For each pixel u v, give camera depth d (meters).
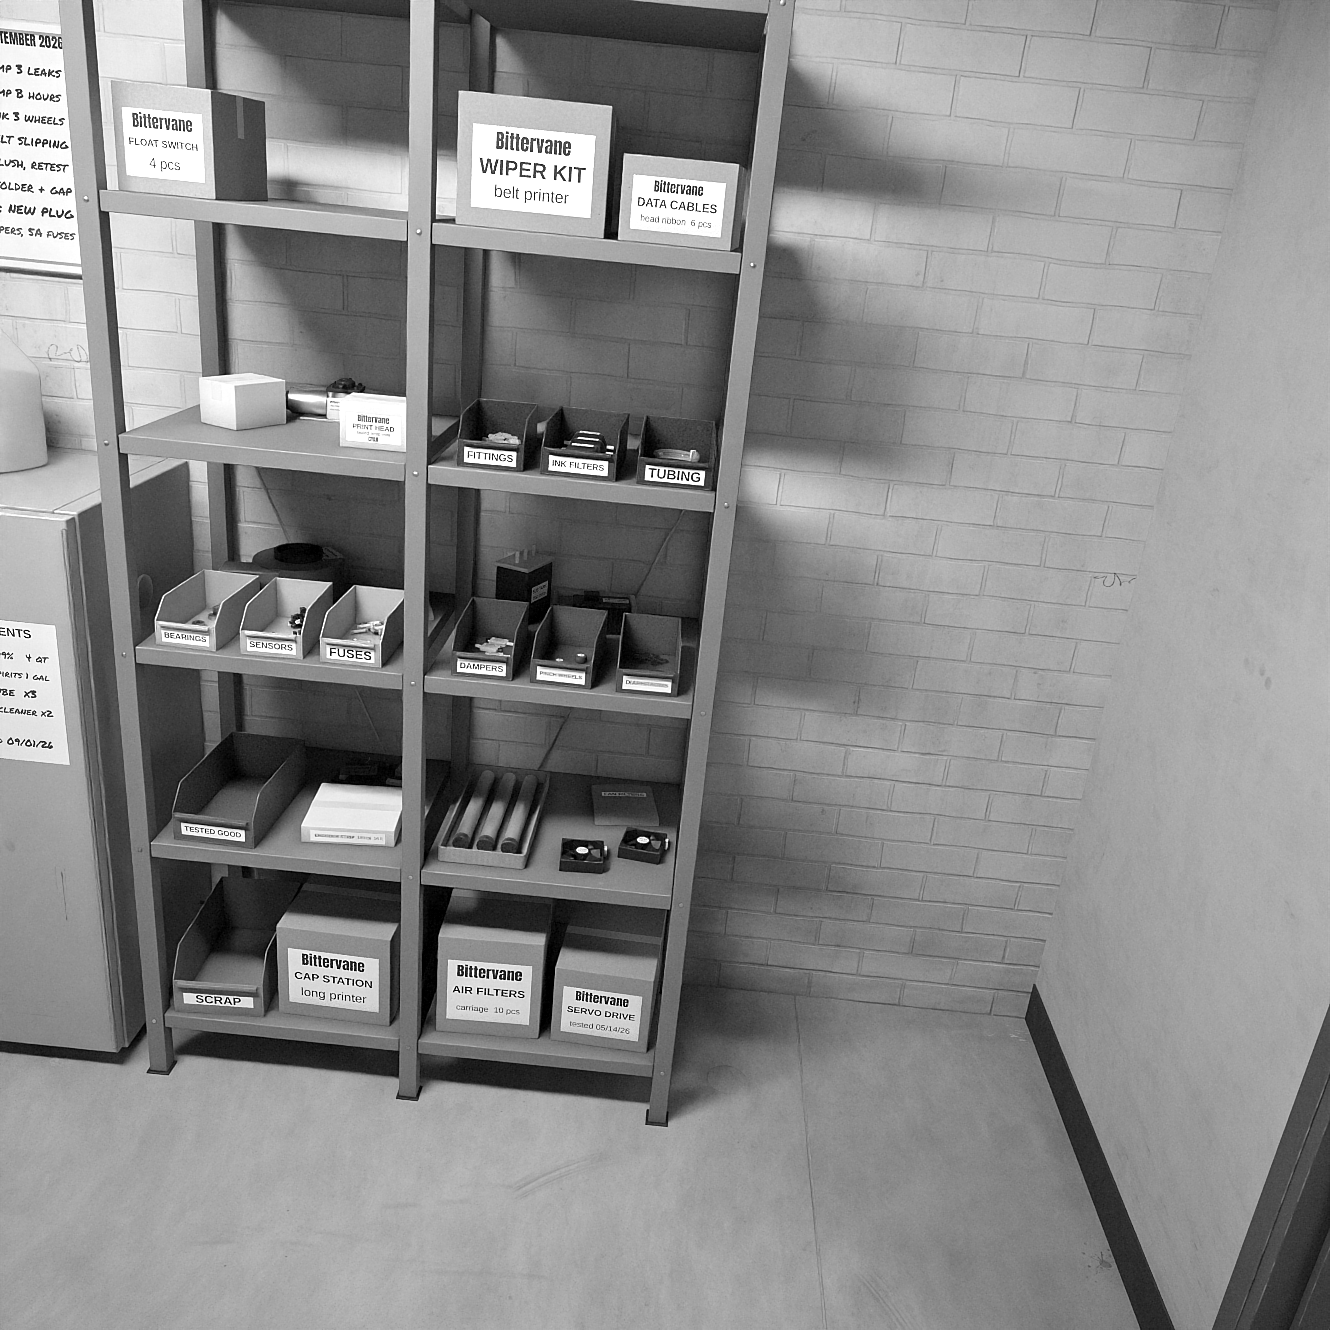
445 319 2.202
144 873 2.141
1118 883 2.261
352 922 2.254
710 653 1.939
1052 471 2.257
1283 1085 1.618
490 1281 1.938
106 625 2.054
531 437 1.946
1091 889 2.397
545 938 2.233
